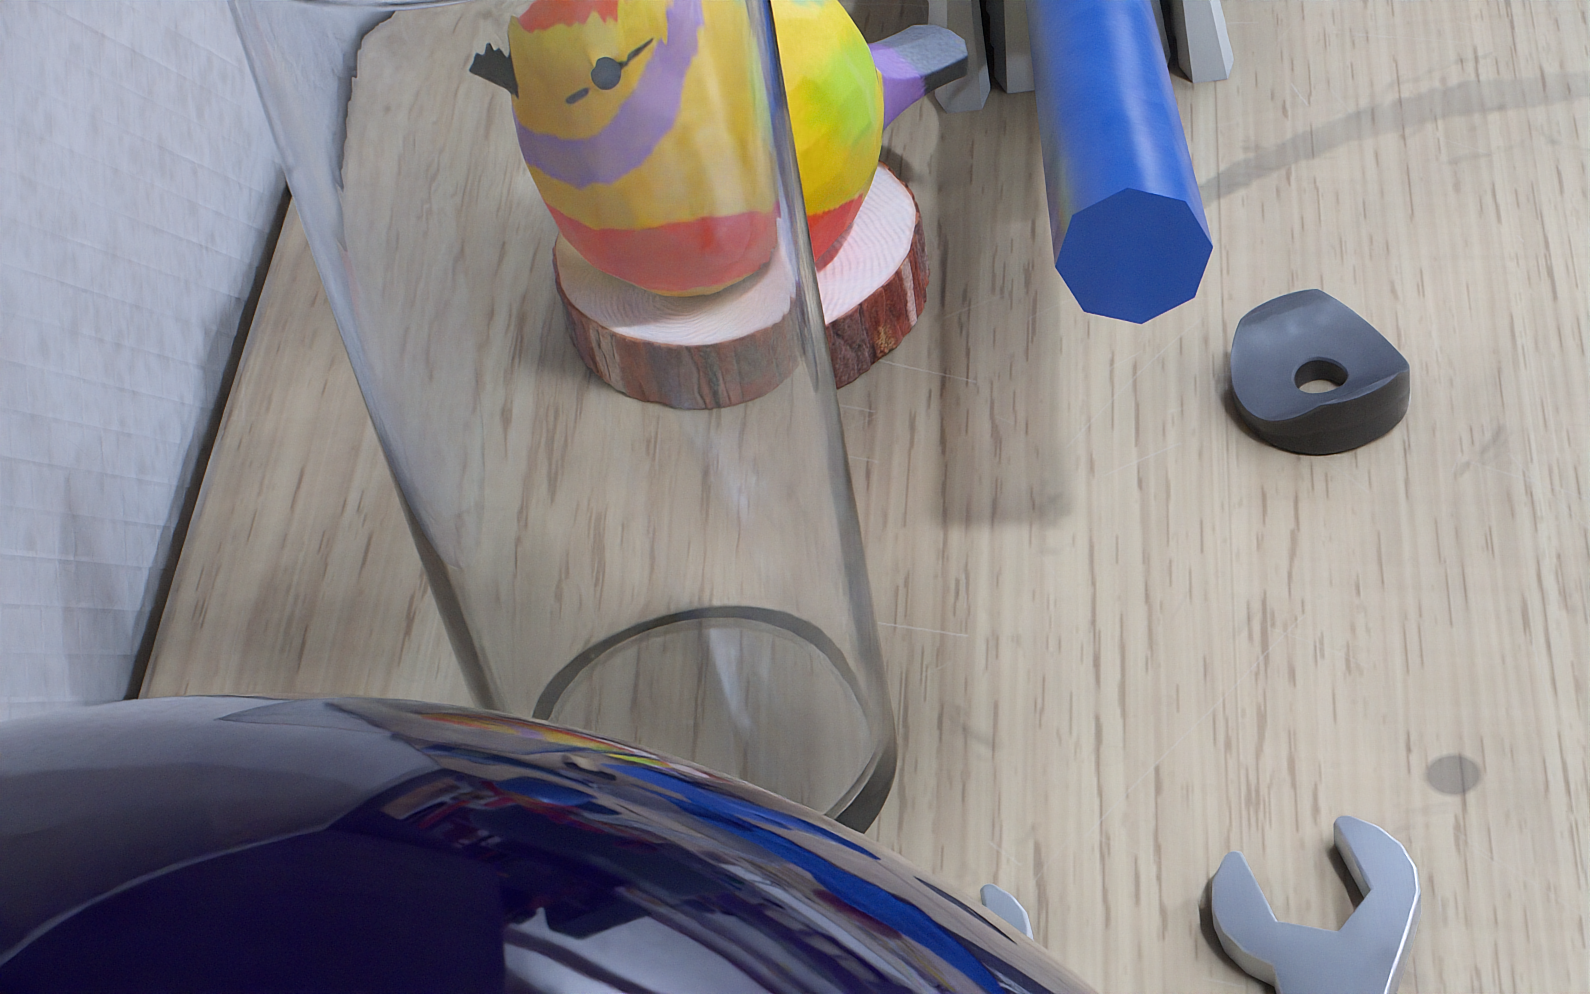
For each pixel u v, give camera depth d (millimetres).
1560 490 513
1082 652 489
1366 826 457
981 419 527
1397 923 444
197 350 552
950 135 581
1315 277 551
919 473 518
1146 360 536
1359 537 506
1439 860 460
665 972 131
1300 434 515
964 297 549
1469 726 477
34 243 476
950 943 148
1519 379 531
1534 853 460
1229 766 473
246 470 523
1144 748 475
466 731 148
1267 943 442
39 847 128
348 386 537
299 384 538
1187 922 453
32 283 475
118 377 512
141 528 521
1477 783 470
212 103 562
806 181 504
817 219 512
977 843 463
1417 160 573
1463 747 475
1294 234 559
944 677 486
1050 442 522
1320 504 511
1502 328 540
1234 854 453
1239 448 520
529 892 132
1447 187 568
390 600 500
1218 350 537
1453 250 555
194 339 550
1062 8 495
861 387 533
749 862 143
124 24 517
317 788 135
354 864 130
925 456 521
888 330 535
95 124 503
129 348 517
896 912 148
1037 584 500
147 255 527
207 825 130
